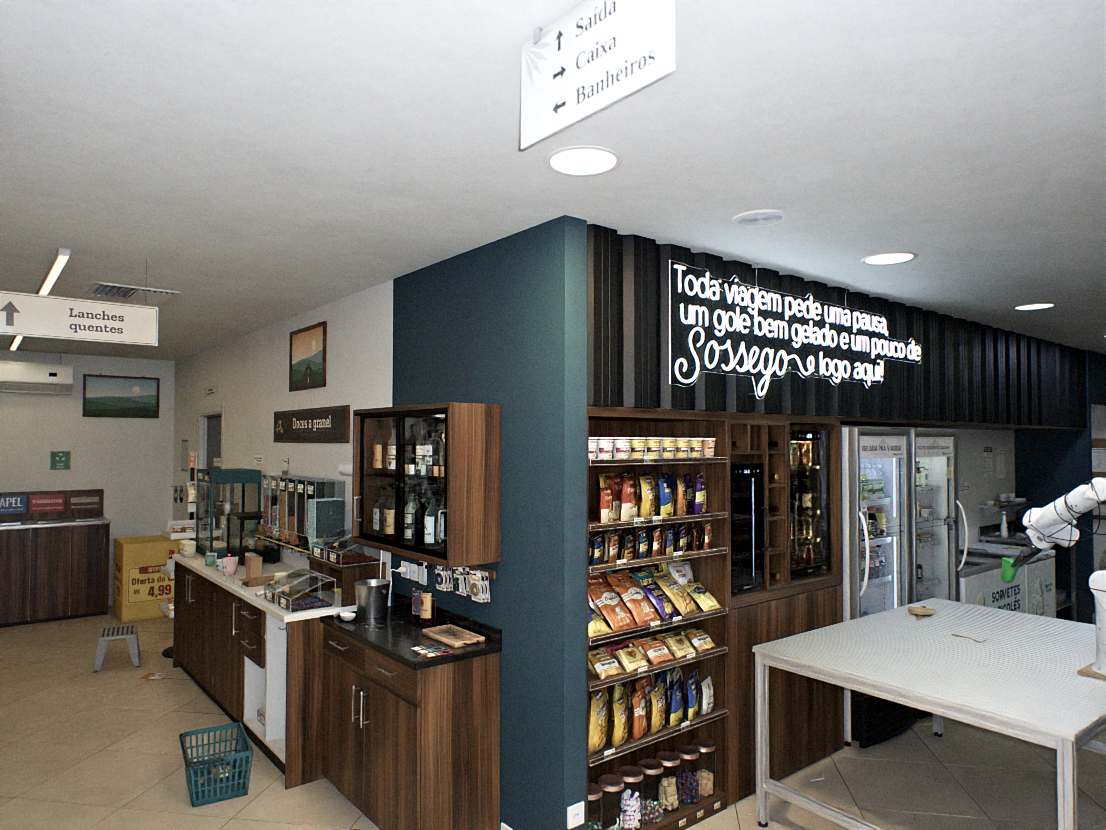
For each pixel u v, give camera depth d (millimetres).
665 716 3506
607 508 3151
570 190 2684
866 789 3790
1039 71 1815
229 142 2260
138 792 3737
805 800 3232
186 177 2561
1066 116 2065
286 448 5476
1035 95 1941
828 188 2656
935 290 4430
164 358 8203
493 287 3364
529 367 3138
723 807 3571
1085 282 4199
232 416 6592
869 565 4628
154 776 3916
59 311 3484
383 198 2778
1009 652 3373
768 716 3441
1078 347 7055
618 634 3144
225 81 1876
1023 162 2405
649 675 3524
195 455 6198
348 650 3532
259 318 5507
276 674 4135
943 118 2080
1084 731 2484
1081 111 2034
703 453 3628
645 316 3278
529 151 2324
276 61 1777
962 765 4080
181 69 1816
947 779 3905
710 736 3679
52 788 3778
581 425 3004
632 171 2494
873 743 4263
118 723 4649
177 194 2739
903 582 4671
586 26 1504
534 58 1641
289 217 3017
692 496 3656
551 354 3022
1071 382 6958
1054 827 3420
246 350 6301
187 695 5162
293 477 5019
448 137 2219
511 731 3189
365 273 4020
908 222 3063
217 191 2704
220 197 2771
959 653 3355
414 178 2565
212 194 2738
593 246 3087
